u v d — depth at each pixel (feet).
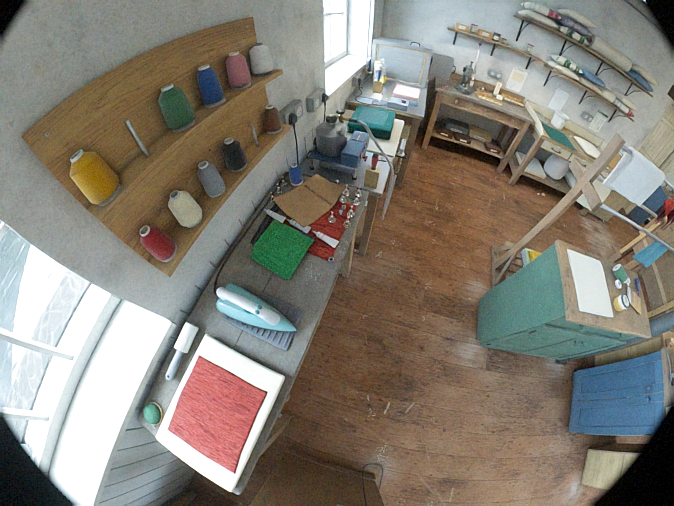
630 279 2.120
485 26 5.299
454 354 4.362
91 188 0.865
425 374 4.157
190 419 1.504
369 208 4.369
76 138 0.797
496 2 4.411
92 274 1.130
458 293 5.260
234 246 2.840
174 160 1.648
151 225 1.590
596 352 2.694
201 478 2.564
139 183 1.155
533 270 3.275
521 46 5.182
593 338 2.217
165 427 1.402
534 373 3.744
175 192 1.652
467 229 6.455
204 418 1.535
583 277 2.299
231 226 2.852
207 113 1.577
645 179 1.668
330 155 3.918
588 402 2.404
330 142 3.686
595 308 1.975
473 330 4.655
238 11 1.579
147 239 1.403
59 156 0.721
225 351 1.980
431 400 3.791
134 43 0.912
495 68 6.354
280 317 2.141
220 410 1.608
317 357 4.481
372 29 5.875
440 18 5.790
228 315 2.209
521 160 7.463
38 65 0.404
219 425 1.514
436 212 6.861
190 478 2.457
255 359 2.047
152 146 1.343
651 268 2.398
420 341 4.617
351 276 5.648
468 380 3.955
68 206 0.882
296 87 3.235
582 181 2.643
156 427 1.445
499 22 4.931
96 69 0.762
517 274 3.772
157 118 1.340
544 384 3.507
